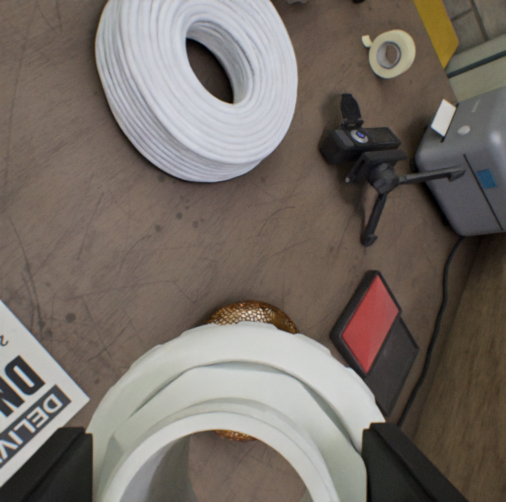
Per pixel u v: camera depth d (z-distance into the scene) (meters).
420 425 0.559
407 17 0.650
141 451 0.080
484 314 0.630
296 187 0.453
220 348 0.118
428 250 0.626
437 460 0.513
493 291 0.651
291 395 0.103
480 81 1.320
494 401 0.526
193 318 0.356
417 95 0.648
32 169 0.286
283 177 0.442
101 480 0.099
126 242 0.324
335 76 0.517
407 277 0.582
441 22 1.445
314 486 0.077
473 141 0.527
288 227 0.440
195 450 0.346
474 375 0.567
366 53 0.566
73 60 0.310
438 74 0.702
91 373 0.298
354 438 0.110
